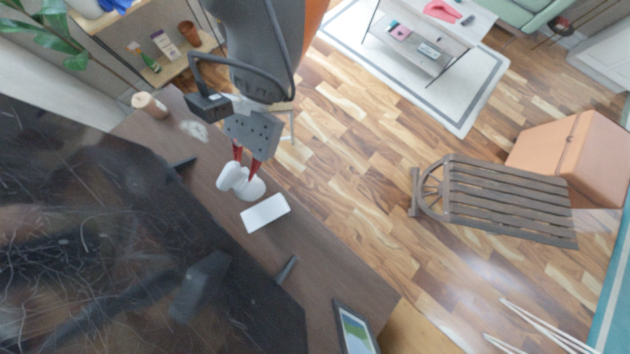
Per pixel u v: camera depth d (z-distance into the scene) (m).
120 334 0.148
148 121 0.655
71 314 0.135
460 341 0.984
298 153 1.256
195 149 0.632
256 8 0.129
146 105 0.568
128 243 0.227
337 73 1.461
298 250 0.557
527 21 1.378
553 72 1.588
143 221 0.281
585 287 1.086
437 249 1.119
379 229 1.141
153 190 0.377
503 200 0.824
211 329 0.218
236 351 0.218
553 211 0.819
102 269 0.179
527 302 1.051
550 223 0.821
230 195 0.594
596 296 1.074
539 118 1.434
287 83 0.205
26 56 0.717
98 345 0.132
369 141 1.304
